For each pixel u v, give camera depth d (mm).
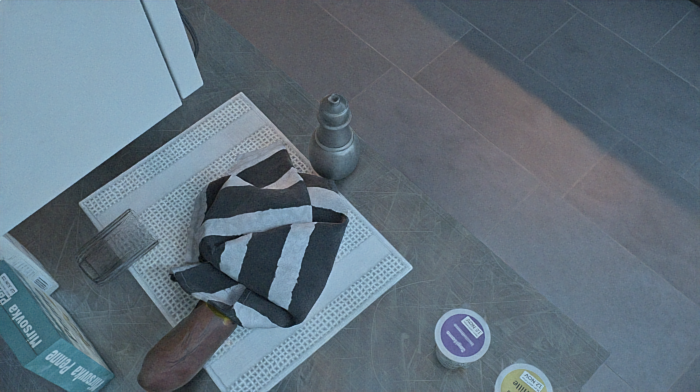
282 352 923
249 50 1167
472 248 990
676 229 1977
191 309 953
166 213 1023
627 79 2226
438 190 2051
